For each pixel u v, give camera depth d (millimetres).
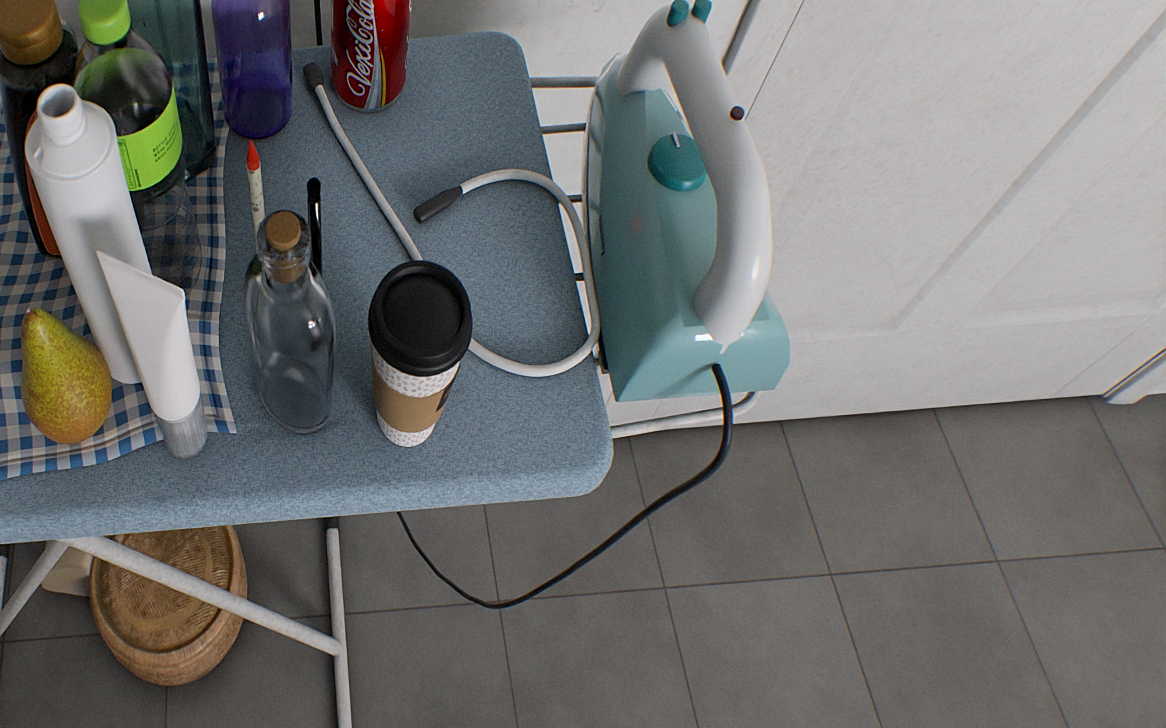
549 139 959
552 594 1417
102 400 539
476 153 669
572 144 967
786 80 917
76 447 567
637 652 1371
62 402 518
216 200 655
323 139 682
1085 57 923
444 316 473
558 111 928
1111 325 1350
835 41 880
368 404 575
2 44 496
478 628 1397
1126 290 1282
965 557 1419
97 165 434
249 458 561
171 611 1300
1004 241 1163
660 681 1350
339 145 678
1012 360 1417
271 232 444
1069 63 928
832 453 1509
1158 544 1417
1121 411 1524
